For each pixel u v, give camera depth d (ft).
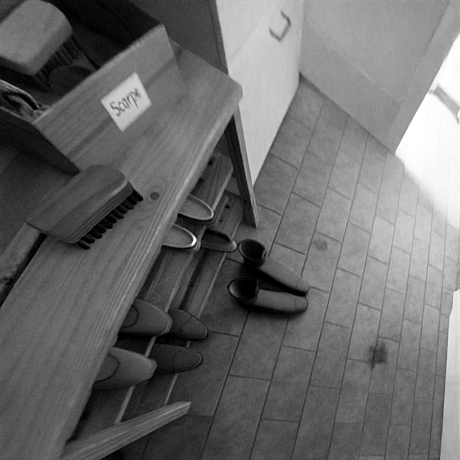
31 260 0.756
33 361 0.721
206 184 1.667
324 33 2.786
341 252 3.141
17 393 0.690
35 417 0.703
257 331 2.399
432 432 3.474
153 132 1.018
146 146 0.995
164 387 1.752
